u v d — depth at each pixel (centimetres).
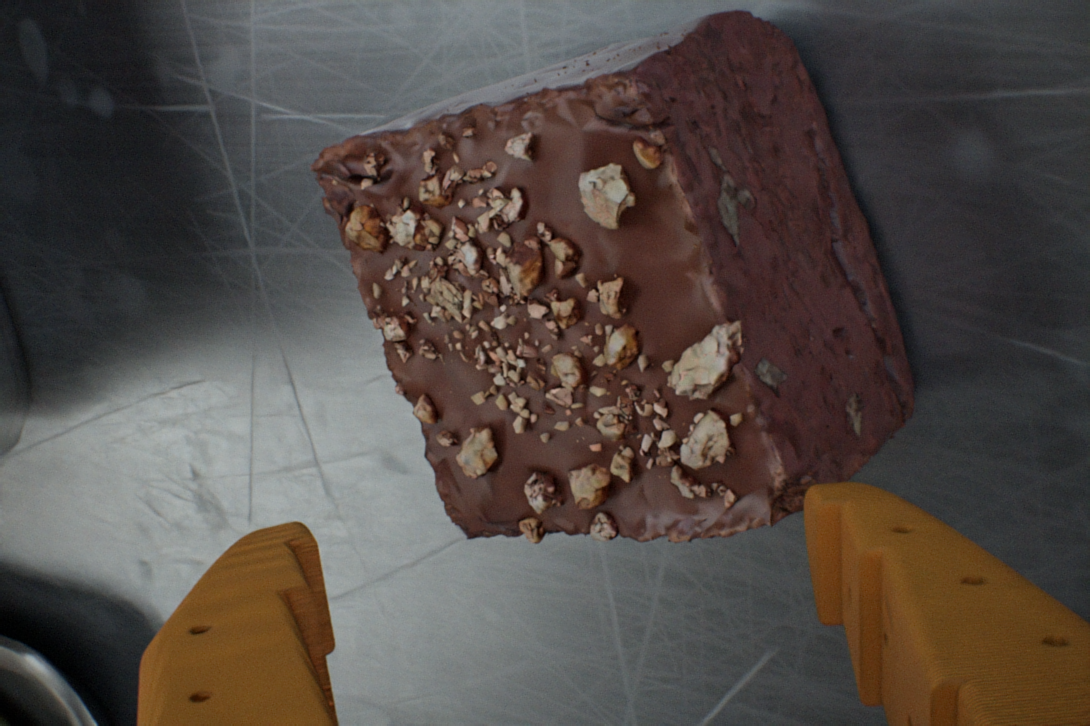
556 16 19.9
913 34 17.0
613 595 23.4
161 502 29.9
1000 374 18.1
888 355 18.1
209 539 29.4
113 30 25.3
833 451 17.2
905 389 18.2
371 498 26.0
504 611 25.1
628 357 17.0
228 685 10.9
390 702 28.0
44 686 32.7
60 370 30.3
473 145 17.3
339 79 22.6
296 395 26.1
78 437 30.9
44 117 27.4
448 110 18.0
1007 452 18.4
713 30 16.8
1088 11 15.7
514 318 17.8
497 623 25.3
